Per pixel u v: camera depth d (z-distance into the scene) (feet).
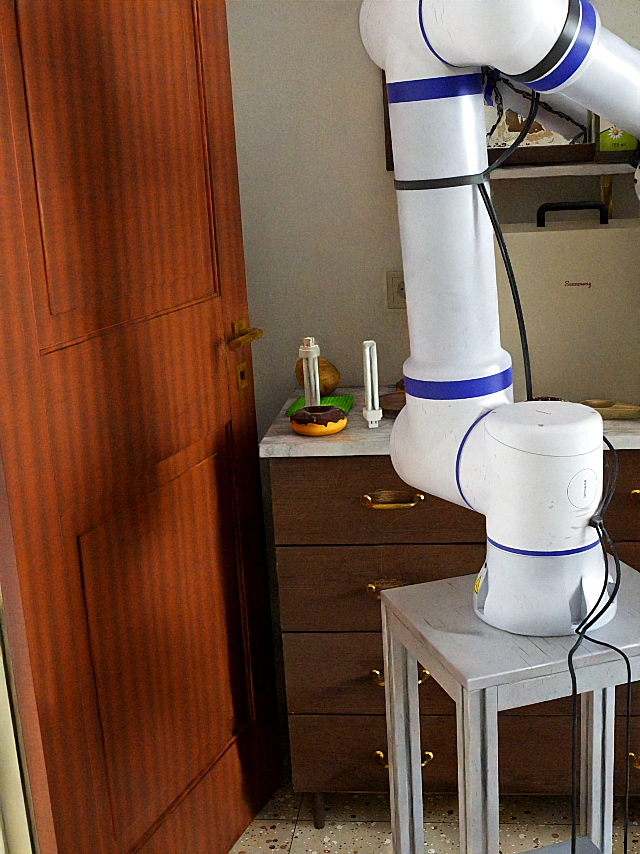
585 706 6.037
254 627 7.610
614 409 6.795
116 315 5.930
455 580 5.620
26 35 5.089
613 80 4.805
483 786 4.772
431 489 5.489
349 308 8.036
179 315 6.482
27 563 5.254
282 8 7.555
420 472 5.465
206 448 6.933
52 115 5.302
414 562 6.853
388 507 6.621
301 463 6.773
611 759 6.070
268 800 8.000
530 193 7.681
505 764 7.138
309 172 7.820
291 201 7.887
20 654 5.318
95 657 5.852
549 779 7.130
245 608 7.487
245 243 8.002
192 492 6.753
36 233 5.262
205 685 7.016
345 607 6.984
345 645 7.052
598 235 6.804
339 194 7.835
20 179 5.132
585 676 4.779
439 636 5.012
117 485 5.973
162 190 6.272
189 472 6.708
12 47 5.030
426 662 5.065
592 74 4.753
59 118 5.354
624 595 5.320
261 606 7.700
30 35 5.116
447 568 6.838
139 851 6.317
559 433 4.770
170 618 6.570
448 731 7.124
